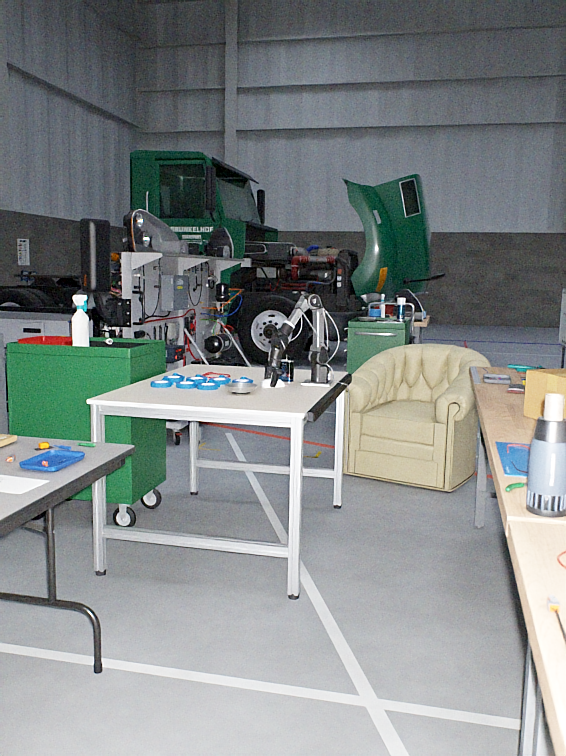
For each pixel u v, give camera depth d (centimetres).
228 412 286.8
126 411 299.2
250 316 1022.9
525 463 181.0
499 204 1902.3
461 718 216.6
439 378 501.1
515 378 334.1
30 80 1564.2
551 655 89.8
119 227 1990.1
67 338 384.6
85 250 506.5
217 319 728.1
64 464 212.1
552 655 89.8
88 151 1829.1
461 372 467.8
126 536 306.6
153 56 2051.9
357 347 577.0
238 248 1025.4
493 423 230.9
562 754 73.9
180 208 1184.7
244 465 416.6
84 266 509.1
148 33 2045.7
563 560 120.1
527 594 107.2
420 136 1925.4
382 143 1949.2
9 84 1491.1
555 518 141.0
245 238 1023.2
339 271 1043.8
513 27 1819.8
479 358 479.5
